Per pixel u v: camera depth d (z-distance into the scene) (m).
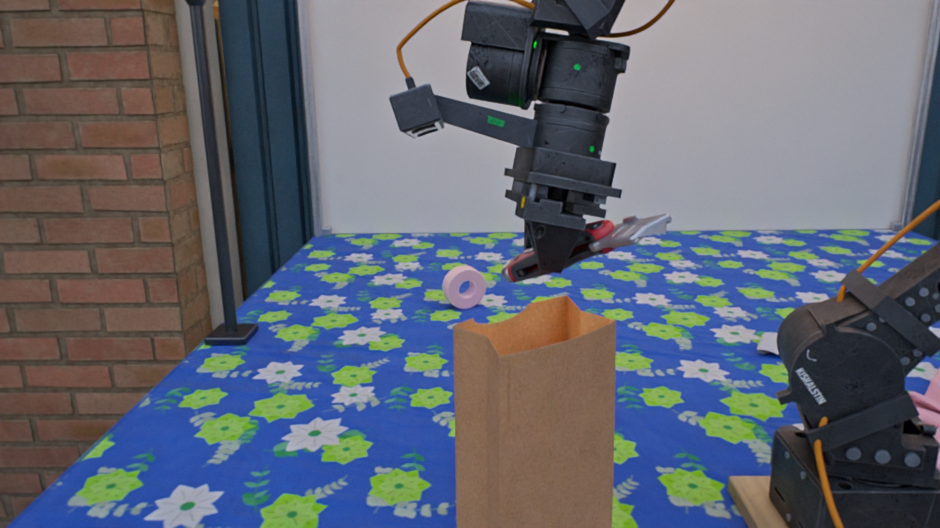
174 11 1.574
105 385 1.658
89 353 1.637
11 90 1.486
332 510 0.599
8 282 1.596
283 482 0.641
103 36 1.454
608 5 0.450
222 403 0.797
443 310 1.098
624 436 0.713
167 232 1.559
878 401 0.469
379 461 0.673
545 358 0.468
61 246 1.576
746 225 1.609
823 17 1.491
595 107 0.489
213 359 0.921
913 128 1.540
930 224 1.769
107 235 1.563
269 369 0.887
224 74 1.715
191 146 1.658
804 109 1.541
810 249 1.435
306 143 1.734
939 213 1.755
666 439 0.706
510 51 0.490
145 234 1.560
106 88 1.482
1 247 1.579
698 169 1.579
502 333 0.530
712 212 1.603
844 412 0.477
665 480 0.636
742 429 0.724
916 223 0.496
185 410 0.781
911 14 1.486
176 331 1.623
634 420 0.746
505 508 0.479
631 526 0.573
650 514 0.588
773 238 1.532
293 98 1.713
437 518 0.586
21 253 1.579
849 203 1.592
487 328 0.521
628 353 0.922
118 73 1.472
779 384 0.826
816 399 0.479
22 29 1.454
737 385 0.824
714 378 0.844
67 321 1.618
